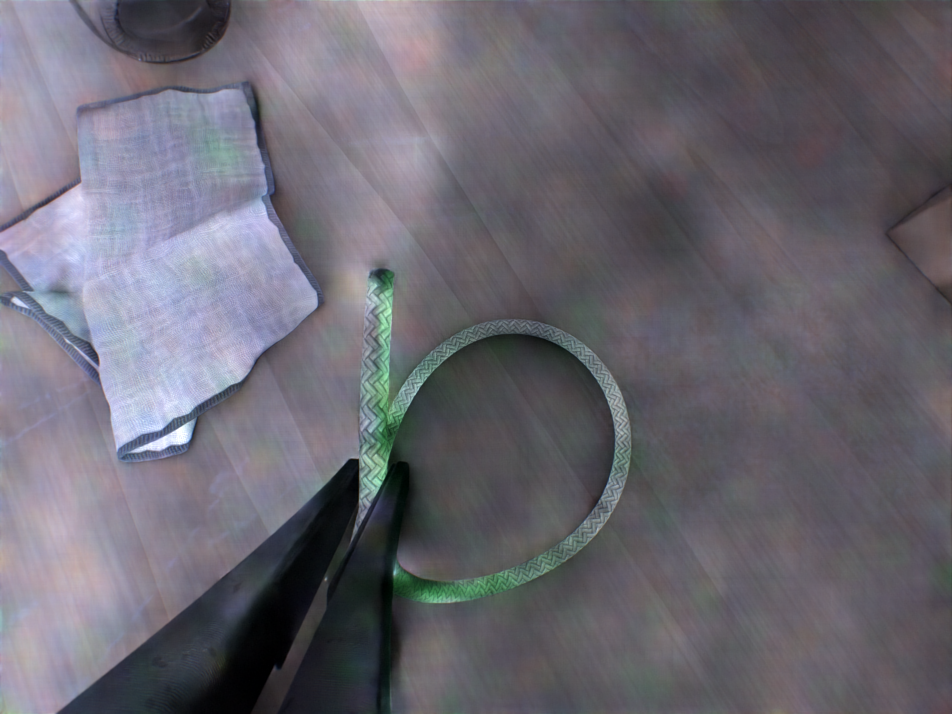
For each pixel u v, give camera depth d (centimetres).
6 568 19.8
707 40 31.7
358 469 13.0
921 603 22.9
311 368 23.3
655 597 21.9
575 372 24.5
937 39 33.7
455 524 21.9
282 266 23.7
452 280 25.2
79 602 19.7
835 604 22.5
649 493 23.1
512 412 23.6
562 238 26.5
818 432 24.8
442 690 20.1
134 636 19.6
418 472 22.4
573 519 22.5
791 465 24.2
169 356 21.7
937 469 24.9
